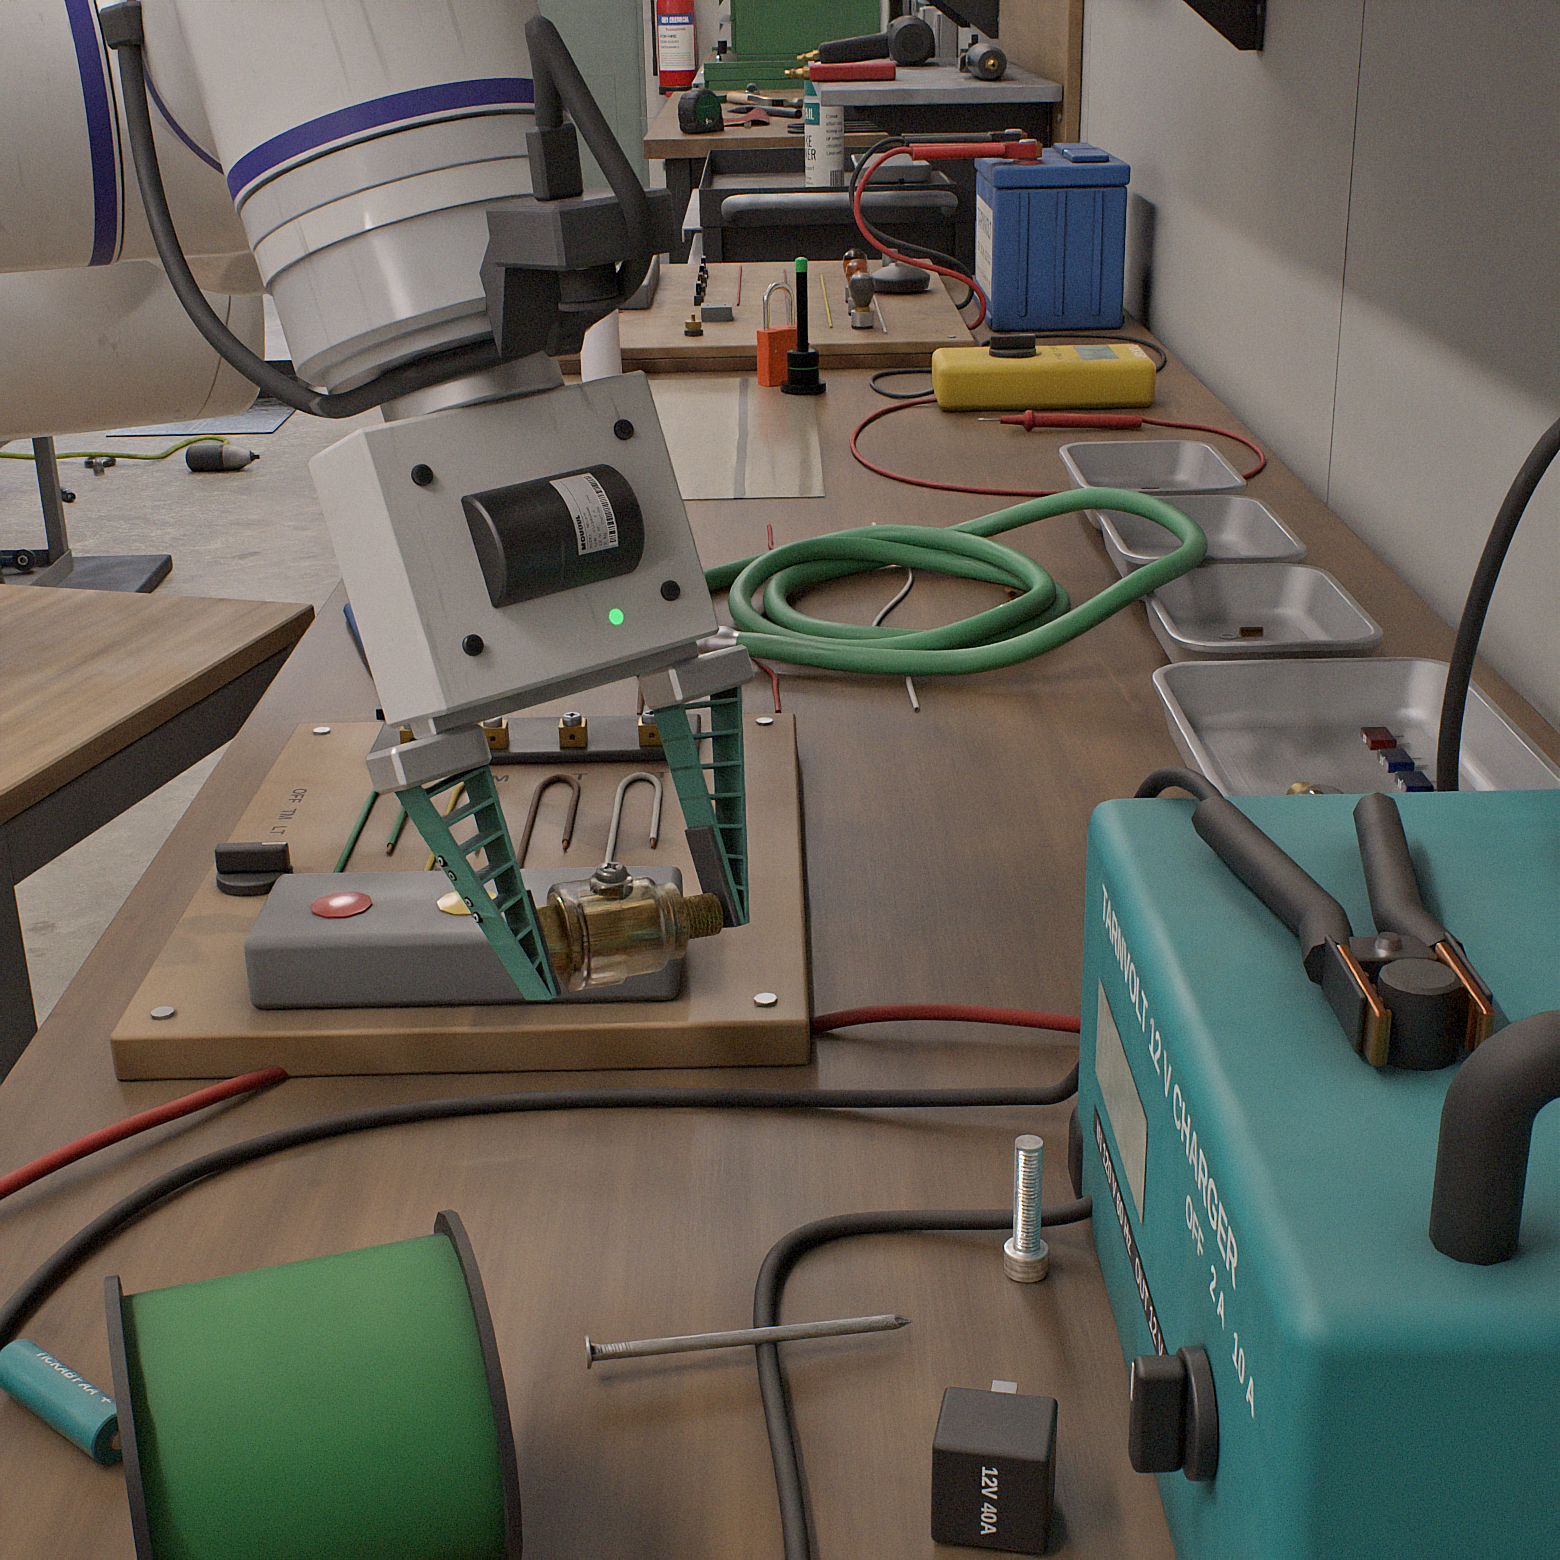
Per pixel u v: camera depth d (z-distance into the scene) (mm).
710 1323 601
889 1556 512
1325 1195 418
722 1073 735
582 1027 732
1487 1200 390
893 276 2220
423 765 596
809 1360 584
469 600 596
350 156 571
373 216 573
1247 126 1722
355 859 870
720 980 761
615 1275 624
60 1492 540
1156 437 1671
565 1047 734
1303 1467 391
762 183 4070
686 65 8169
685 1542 518
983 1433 510
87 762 1076
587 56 8401
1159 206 2116
